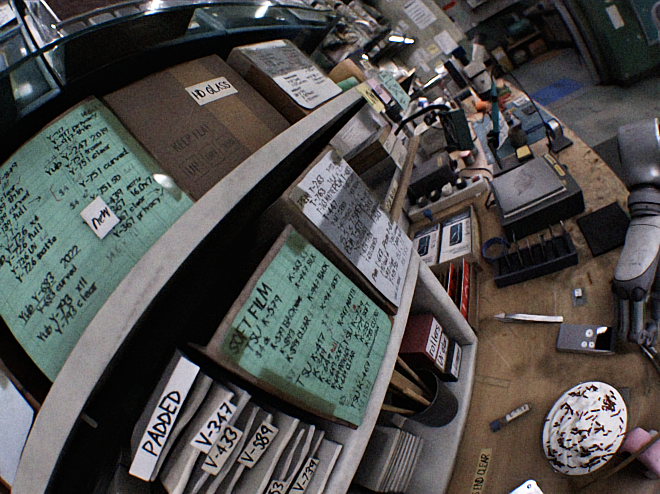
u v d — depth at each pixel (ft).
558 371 0.701
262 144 0.679
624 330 0.411
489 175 2.142
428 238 2.022
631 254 0.421
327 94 0.885
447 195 2.309
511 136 1.963
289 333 0.494
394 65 5.516
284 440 0.412
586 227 0.939
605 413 0.243
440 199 2.377
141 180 0.402
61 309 0.242
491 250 1.566
